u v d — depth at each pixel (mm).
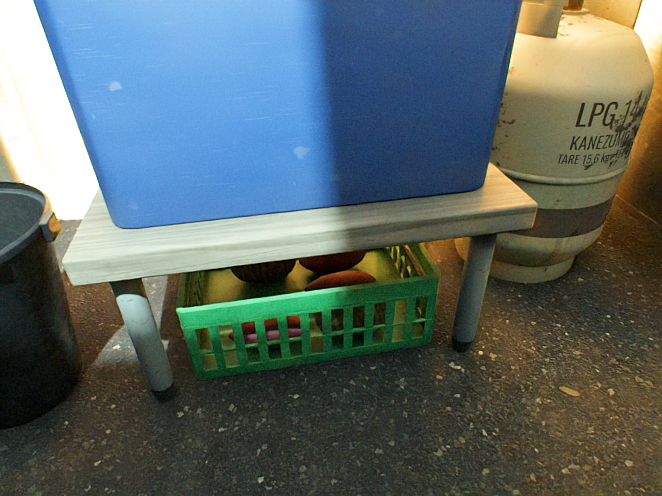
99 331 833
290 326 765
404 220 561
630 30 724
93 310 881
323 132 527
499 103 555
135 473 610
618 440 632
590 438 636
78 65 441
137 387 728
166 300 901
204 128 499
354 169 561
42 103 1005
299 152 535
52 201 1142
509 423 660
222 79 473
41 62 958
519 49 717
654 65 833
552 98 692
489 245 643
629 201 933
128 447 641
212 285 930
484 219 582
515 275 917
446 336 805
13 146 1599
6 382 611
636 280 919
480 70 519
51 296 631
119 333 828
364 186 578
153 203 538
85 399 710
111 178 512
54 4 409
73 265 511
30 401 654
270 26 453
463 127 556
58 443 647
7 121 1824
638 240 1036
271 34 457
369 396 705
